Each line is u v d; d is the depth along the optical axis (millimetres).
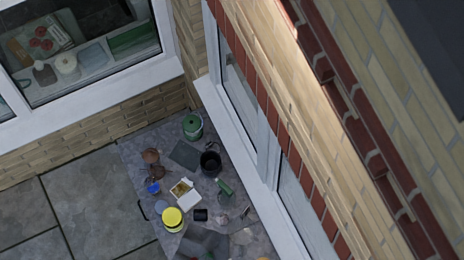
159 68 4554
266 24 2244
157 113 4986
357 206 2164
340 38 1688
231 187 4050
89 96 4513
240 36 2655
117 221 4916
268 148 3400
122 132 5007
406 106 1498
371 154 1735
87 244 4881
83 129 4717
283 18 1993
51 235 4901
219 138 4123
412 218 1759
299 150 2552
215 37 3466
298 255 3802
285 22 1992
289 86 2303
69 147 4863
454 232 1552
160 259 4846
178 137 4129
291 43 2078
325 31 1734
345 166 2100
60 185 4986
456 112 1188
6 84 4031
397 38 1398
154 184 4010
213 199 4035
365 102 1687
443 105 1338
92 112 4502
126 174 4997
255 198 3892
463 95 1141
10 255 4873
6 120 4413
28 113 4401
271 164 3502
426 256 1672
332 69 1788
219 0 2729
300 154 2564
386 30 1430
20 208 4952
